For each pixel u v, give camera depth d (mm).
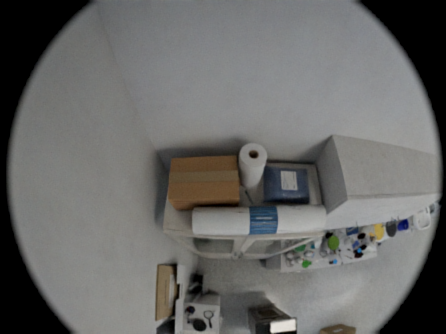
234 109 775
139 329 664
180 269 1293
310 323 2009
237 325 2081
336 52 475
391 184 729
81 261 407
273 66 576
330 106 701
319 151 994
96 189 521
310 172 1035
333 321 1967
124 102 656
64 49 273
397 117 653
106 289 503
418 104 529
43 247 268
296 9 373
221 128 885
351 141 840
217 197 822
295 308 2149
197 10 404
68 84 335
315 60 525
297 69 573
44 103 266
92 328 354
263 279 2376
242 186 998
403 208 887
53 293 255
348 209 828
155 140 974
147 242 924
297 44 484
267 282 2354
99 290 461
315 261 1641
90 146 480
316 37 445
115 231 626
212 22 443
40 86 237
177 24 443
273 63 565
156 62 567
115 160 636
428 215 1765
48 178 310
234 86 669
